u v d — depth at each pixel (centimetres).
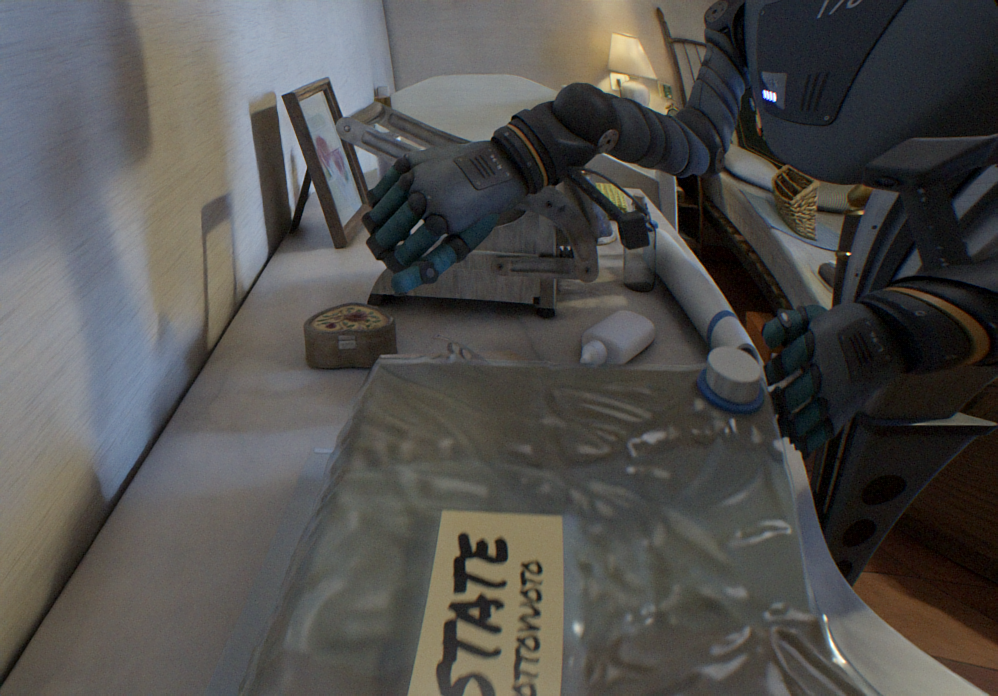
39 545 45.5
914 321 24.6
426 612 25.4
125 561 48.0
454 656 23.3
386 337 63.7
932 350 24.5
